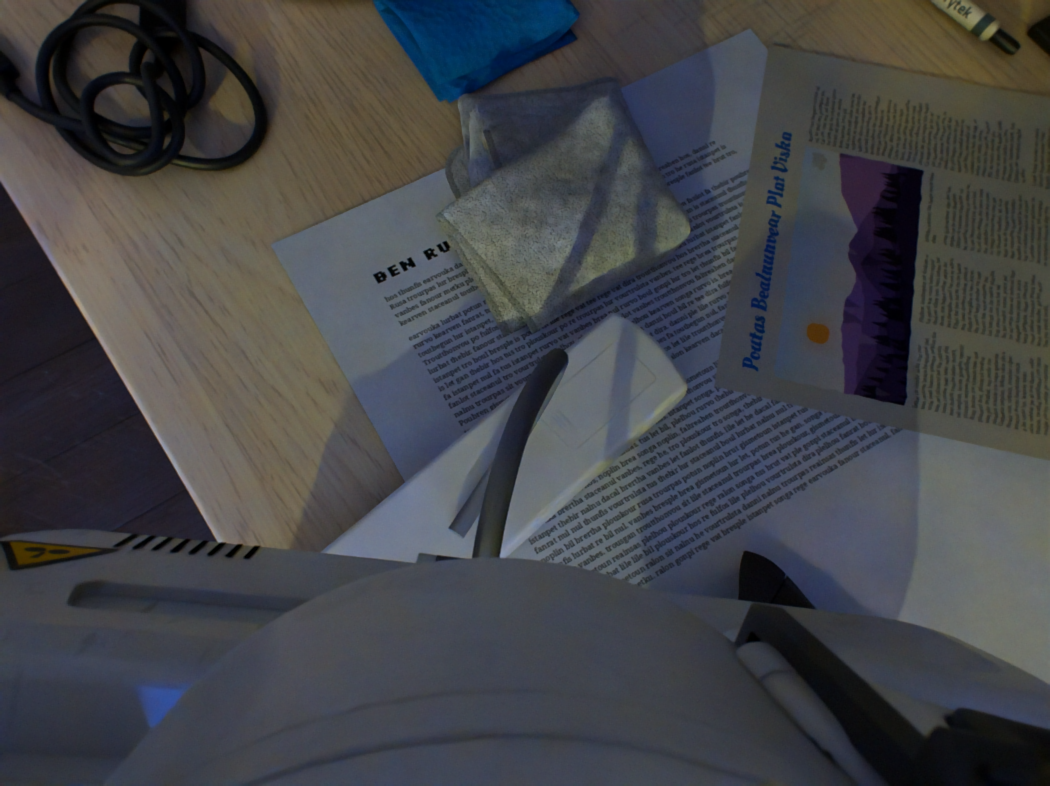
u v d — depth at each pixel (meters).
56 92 0.455
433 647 0.067
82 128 0.431
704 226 0.454
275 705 0.063
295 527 0.384
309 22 0.482
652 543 0.392
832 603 0.389
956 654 0.166
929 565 0.398
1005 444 0.421
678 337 0.430
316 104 0.464
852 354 0.432
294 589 0.163
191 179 0.443
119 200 0.435
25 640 0.126
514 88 0.477
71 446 1.135
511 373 0.417
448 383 0.413
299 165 0.450
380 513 0.362
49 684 0.122
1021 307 0.448
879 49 0.503
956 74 0.500
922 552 0.400
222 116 0.457
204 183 0.442
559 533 0.391
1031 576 0.399
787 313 0.438
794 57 0.496
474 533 0.361
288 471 0.393
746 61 0.494
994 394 0.430
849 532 0.401
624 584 0.095
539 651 0.066
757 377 0.424
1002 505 0.410
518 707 0.056
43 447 1.132
